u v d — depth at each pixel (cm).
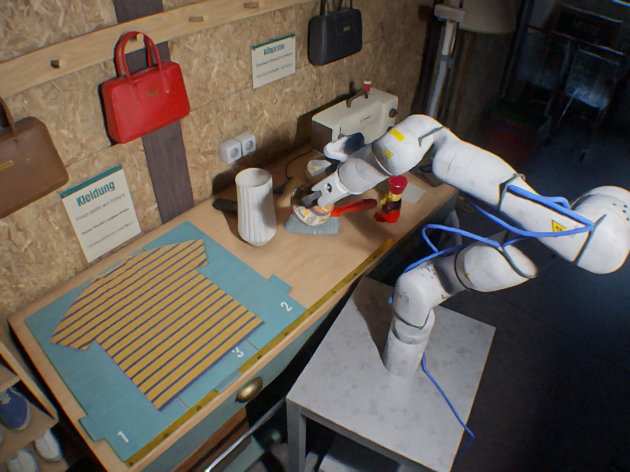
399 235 148.6
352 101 160.0
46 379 104.6
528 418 188.8
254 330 117.5
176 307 122.8
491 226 289.1
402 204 161.2
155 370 107.6
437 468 90.7
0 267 110.6
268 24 143.6
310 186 101.7
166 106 116.8
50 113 103.2
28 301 122.3
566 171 343.4
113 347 112.0
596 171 345.8
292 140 183.9
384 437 96.2
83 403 100.0
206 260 136.5
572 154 364.5
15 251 112.3
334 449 148.8
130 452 91.9
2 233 107.0
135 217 139.7
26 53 90.8
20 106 96.3
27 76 92.8
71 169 115.1
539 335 223.5
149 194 140.5
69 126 108.9
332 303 129.0
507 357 213.7
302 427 114.1
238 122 155.6
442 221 194.4
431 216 168.6
